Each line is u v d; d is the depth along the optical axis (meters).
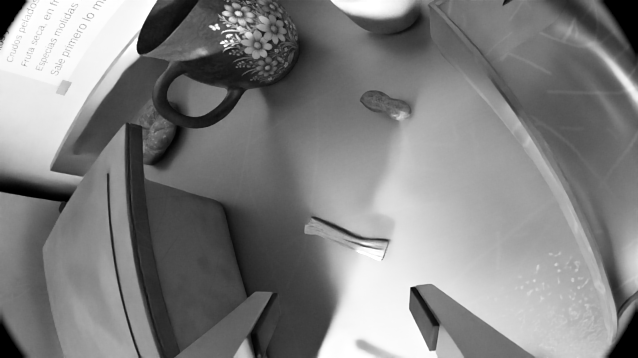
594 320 0.113
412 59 0.210
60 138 0.436
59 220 0.284
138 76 0.358
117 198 0.178
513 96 0.103
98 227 0.190
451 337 0.062
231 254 0.260
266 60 0.223
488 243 0.166
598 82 0.131
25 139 0.387
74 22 0.240
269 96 0.277
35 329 0.369
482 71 0.115
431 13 0.122
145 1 0.265
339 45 0.246
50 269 0.311
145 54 0.183
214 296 0.219
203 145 0.317
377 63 0.225
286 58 0.239
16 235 0.428
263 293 0.106
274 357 0.230
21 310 0.361
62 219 0.273
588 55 0.134
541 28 0.153
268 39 0.210
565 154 0.145
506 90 0.104
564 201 0.100
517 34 0.154
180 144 0.342
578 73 0.140
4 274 0.361
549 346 0.126
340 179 0.226
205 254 0.233
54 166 0.475
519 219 0.158
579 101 0.140
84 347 0.215
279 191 0.253
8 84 0.259
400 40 0.217
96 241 0.191
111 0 0.239
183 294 0.194
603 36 0.114
